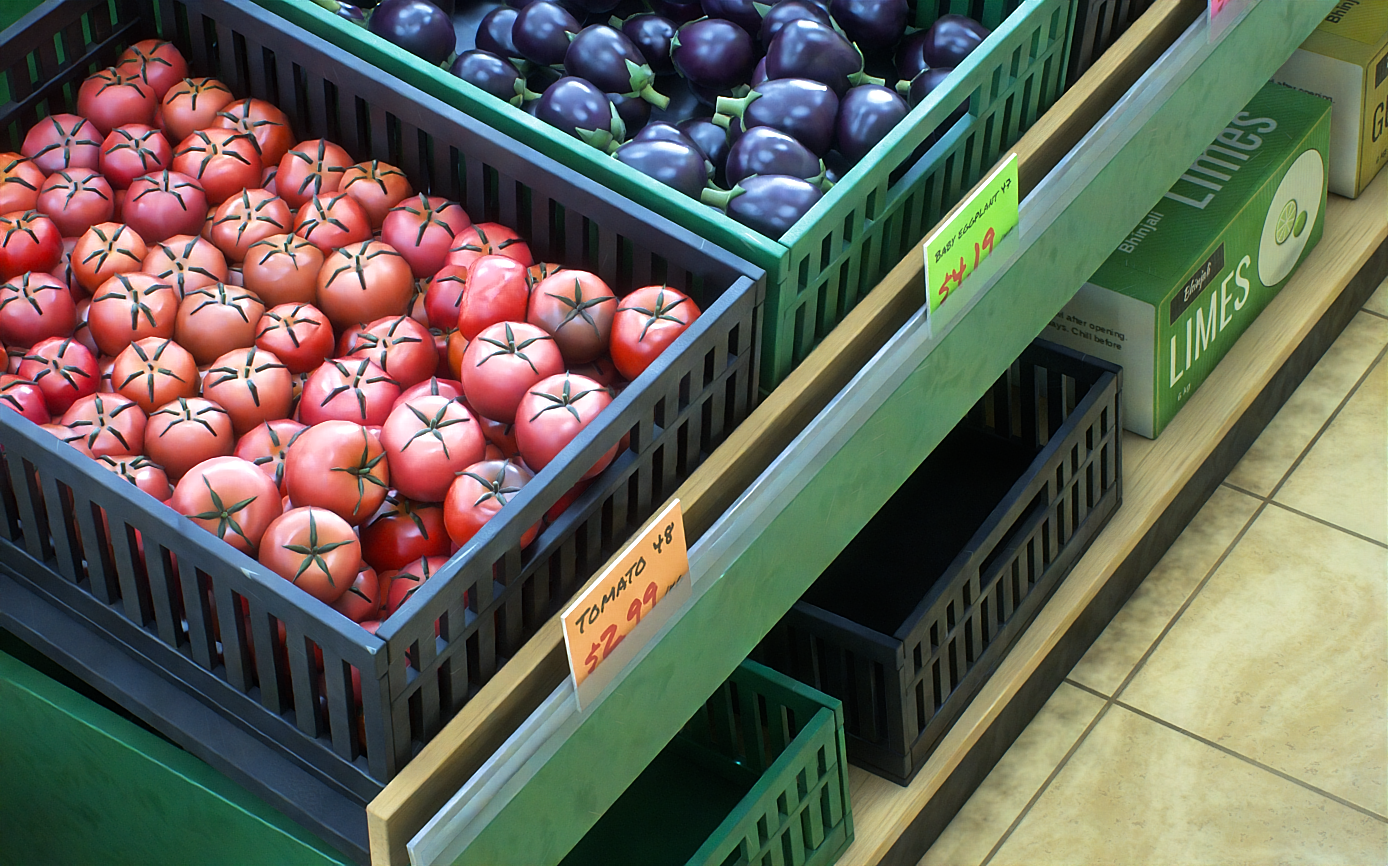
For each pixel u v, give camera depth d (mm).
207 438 1794
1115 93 2180
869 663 2306
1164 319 2583
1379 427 2826
